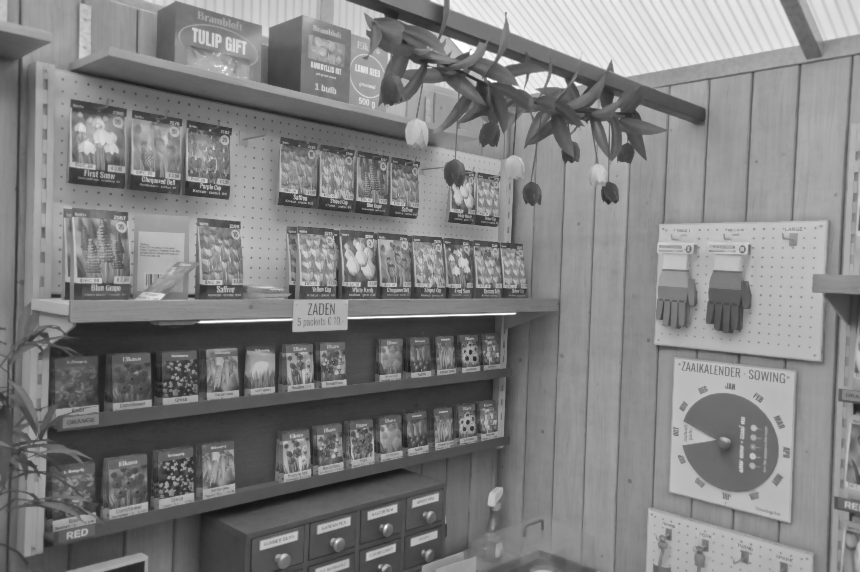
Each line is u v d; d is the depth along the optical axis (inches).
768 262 79.49
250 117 75.00
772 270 79.20
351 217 84.57
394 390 85.91
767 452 79.56
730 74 83.25
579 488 96.55
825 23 74.97
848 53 75.09
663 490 88.41
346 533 75.80
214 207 72.62
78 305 55.22
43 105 60.88
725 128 83.58
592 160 95.56
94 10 65.14
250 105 74.22
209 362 71.68
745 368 81.40
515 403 103.96
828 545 76.17
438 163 94.05
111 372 65.33
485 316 101.67
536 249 101.62
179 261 65.48
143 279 64.96
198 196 68.57
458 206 92.65
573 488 97.19
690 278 84.12
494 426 101.67
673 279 84.96
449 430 95.34
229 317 63.91
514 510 103.96
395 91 51.90
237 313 64.44
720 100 84.01
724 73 83.71
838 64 75.73
